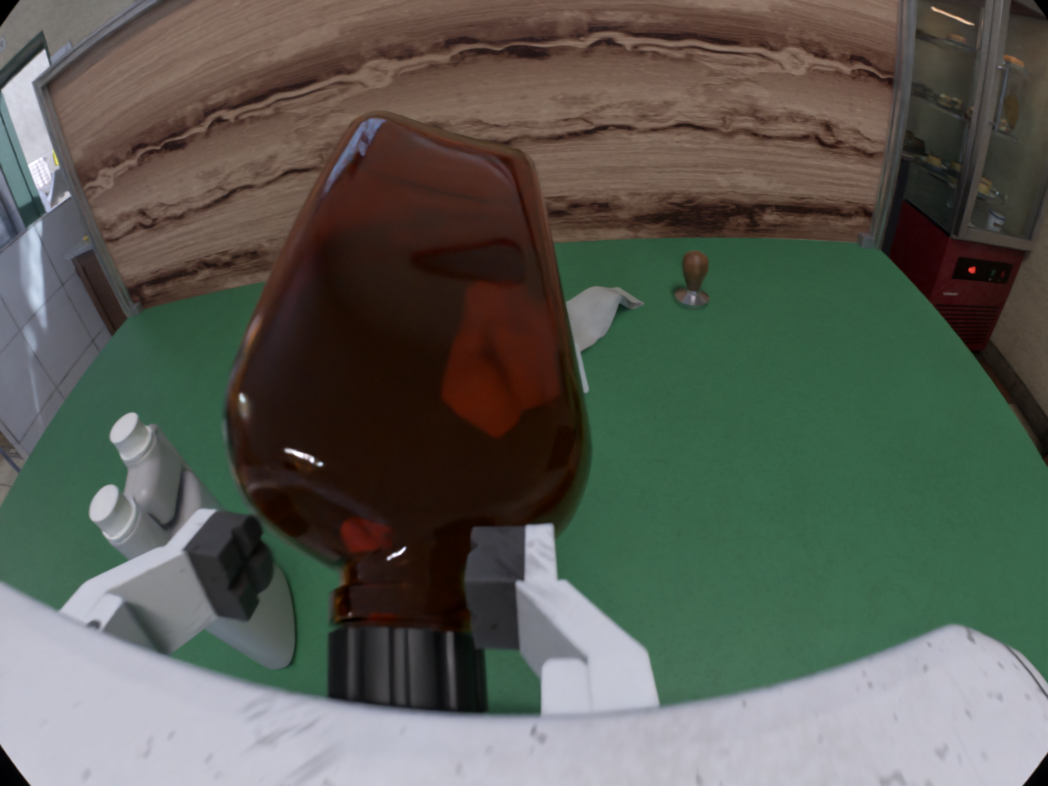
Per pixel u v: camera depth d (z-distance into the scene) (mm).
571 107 746
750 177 812
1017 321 1301
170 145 733
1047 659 232
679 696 342
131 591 61
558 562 457
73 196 738
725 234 902
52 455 632
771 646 358
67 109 606
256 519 89
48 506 536
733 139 763
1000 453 441
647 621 400
